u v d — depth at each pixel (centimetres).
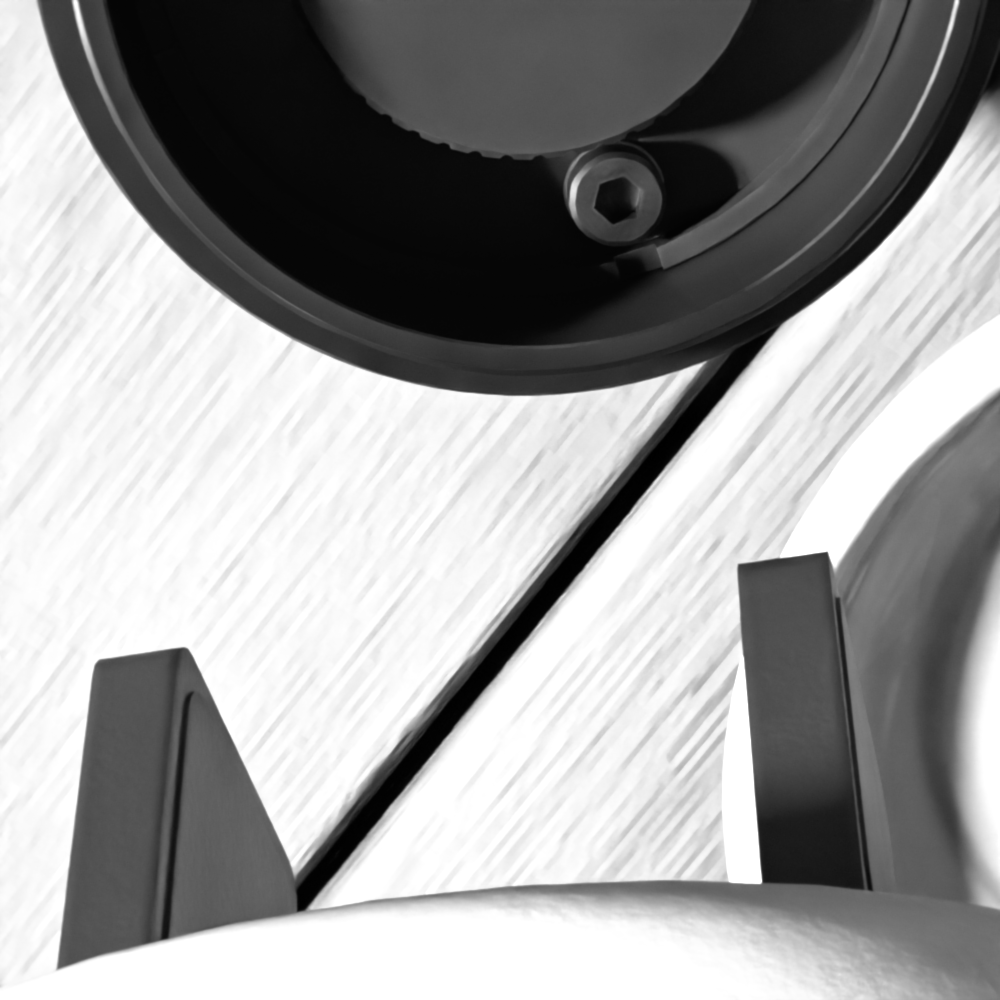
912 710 25.0
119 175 15.9
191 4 16.5
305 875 26.5
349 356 16.2
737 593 25.7
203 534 25.3
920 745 25.1
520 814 26.3
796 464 25.4
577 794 26.2
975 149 24.7
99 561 25.4
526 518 25.4
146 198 15.9
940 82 15.4
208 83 16.6
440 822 26.2
